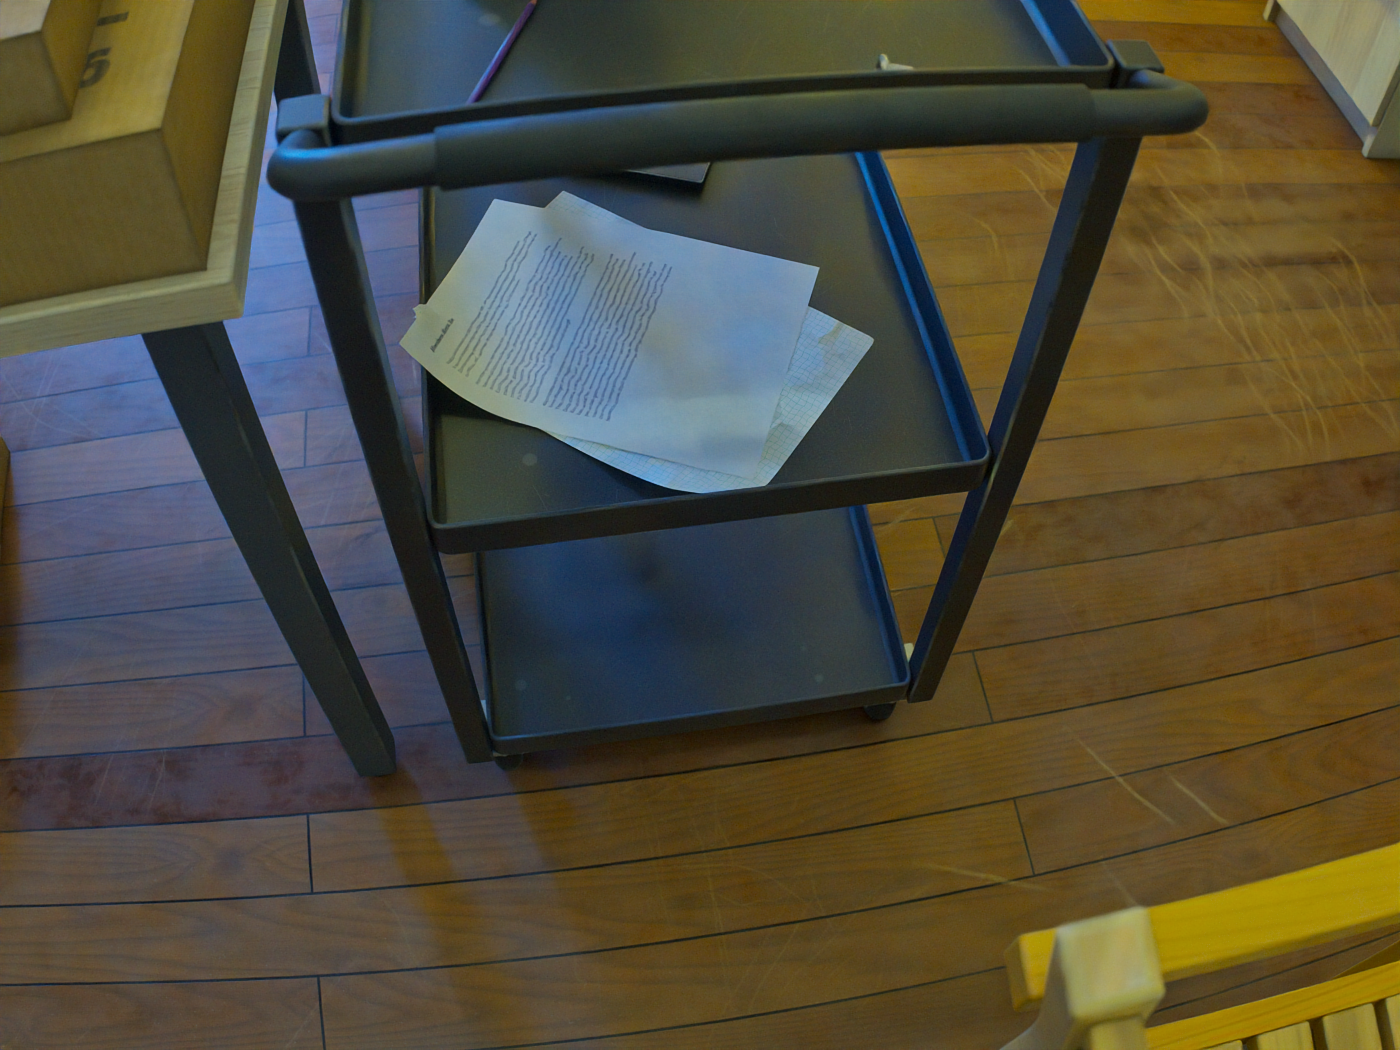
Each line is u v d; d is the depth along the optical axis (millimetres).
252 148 670
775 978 1130
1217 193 1780
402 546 834
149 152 539
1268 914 540
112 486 1412
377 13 656
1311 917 538
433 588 883
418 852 1186
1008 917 1168
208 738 1239
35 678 1261
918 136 515
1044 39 662
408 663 1302
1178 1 2090
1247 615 1368
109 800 1189
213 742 1237
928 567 1392
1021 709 1297
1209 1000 1113
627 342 962
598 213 1043
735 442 913
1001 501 916
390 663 1301
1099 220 686
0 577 1331
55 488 1406
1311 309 1653
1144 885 1186
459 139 488
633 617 1223
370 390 702
